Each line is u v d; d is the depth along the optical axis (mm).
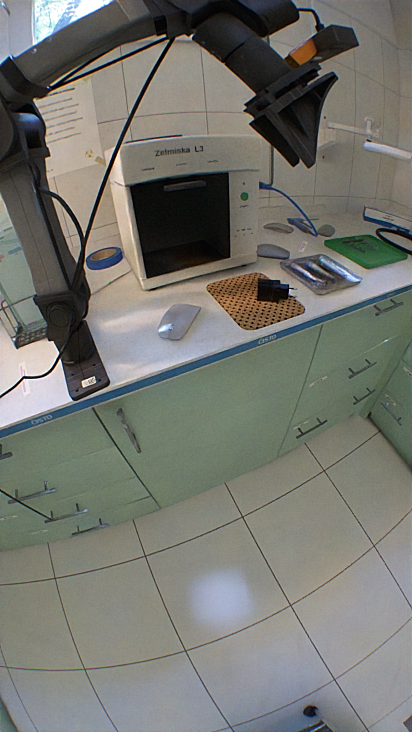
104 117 535
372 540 852
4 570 816
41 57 123
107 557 924
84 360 450
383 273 627
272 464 1192
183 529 1013
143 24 117
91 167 627
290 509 1029
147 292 602
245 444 862
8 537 731
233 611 746
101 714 359
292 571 835
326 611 681
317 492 1064
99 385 401
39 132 218
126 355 459
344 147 829
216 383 577
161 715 390
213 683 515
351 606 668
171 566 899
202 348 456
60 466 555
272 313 506
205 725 348
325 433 1270
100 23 107
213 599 790
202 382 556
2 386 428
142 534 1001
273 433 902
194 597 801
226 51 150
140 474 721
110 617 731
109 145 601
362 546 845
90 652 600
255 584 819
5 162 197
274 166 822
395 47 404
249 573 855
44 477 561
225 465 919
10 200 241
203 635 680
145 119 582
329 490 1060
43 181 254
